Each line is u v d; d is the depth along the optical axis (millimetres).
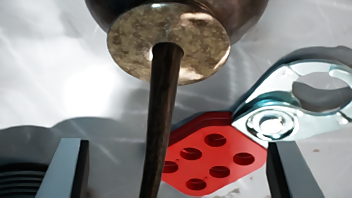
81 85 444
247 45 420
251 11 366
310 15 406
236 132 446
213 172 473
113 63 433
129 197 503
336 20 407
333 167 476
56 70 438
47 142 475
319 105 445
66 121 463
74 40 424
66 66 436
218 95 444
